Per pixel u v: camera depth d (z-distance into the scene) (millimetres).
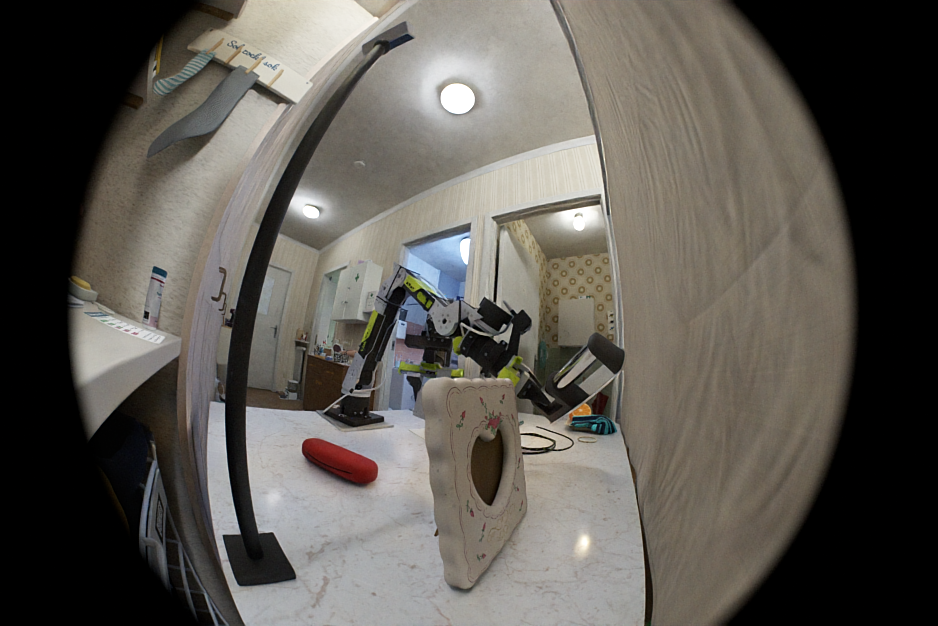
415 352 3928
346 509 227
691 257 154
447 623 87
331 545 152
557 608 95
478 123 1522
